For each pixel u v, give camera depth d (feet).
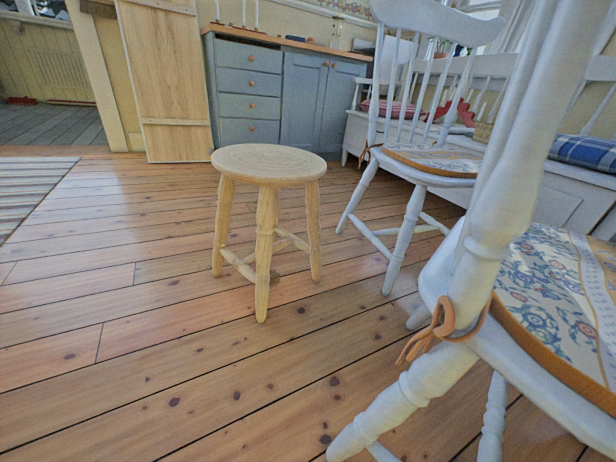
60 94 10.414
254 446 1.613
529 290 0.924
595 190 2.903
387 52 6.550
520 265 1.063
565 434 1.888
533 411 2.004
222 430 1.665
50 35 9.494
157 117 5.467
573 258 1.151
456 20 2.924
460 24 2.949
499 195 0.568
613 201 2.795
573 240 1.335
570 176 3.002
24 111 8.509
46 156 5.347
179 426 1.656
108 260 2.897
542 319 0.804
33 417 1.608
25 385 1.755
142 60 5.075
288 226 4.030
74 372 1.858
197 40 5.404
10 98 9.410
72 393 1.744
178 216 3.899
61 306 2.315
